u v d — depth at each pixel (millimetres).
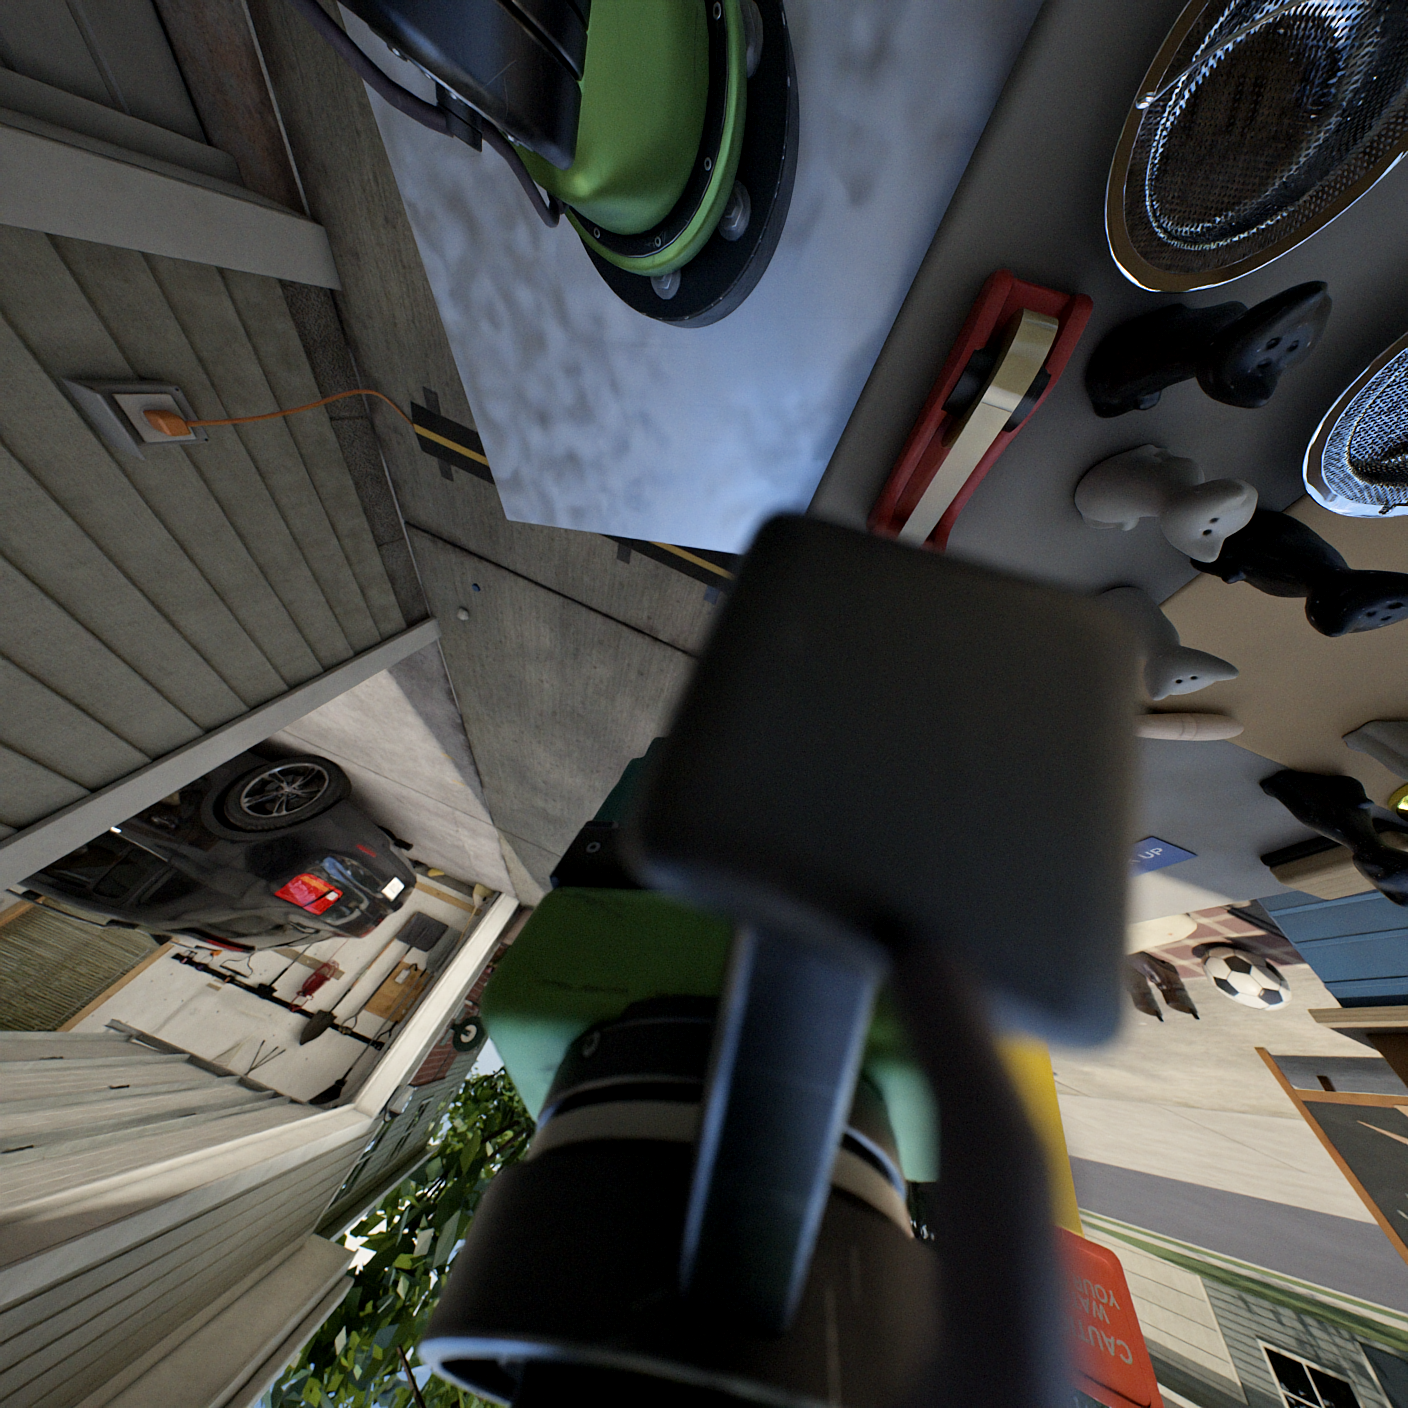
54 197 605
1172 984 1715
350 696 2507
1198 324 176
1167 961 1788
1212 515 182
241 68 757
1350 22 152
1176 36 149
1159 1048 2426
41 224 605
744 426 363
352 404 1119
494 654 1761
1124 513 234
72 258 656
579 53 138
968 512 294
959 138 234
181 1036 3837
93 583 820
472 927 4813
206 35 741
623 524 465
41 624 781
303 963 4427
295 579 1162
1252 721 332
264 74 755
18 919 4026
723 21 179
